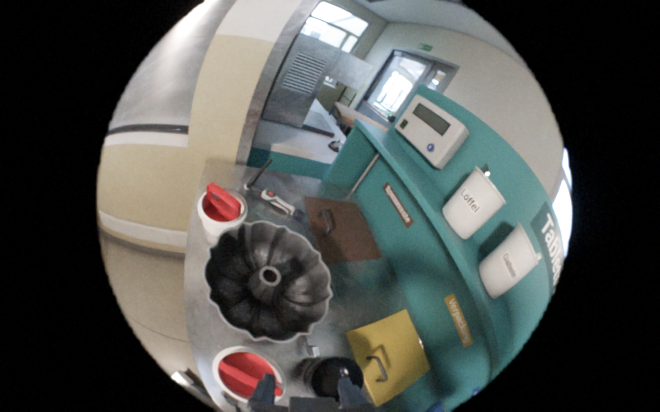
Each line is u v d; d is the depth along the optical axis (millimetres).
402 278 591
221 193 387
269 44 372
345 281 509
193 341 206
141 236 644
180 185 601
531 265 170
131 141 342
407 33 2142
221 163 591
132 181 442
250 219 503
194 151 533
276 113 858
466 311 364
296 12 305
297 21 334
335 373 284
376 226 735
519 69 595
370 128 616
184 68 362
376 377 306
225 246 355
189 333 214
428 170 555
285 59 661
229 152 600
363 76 826
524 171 270
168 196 605
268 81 465
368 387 278
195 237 374
